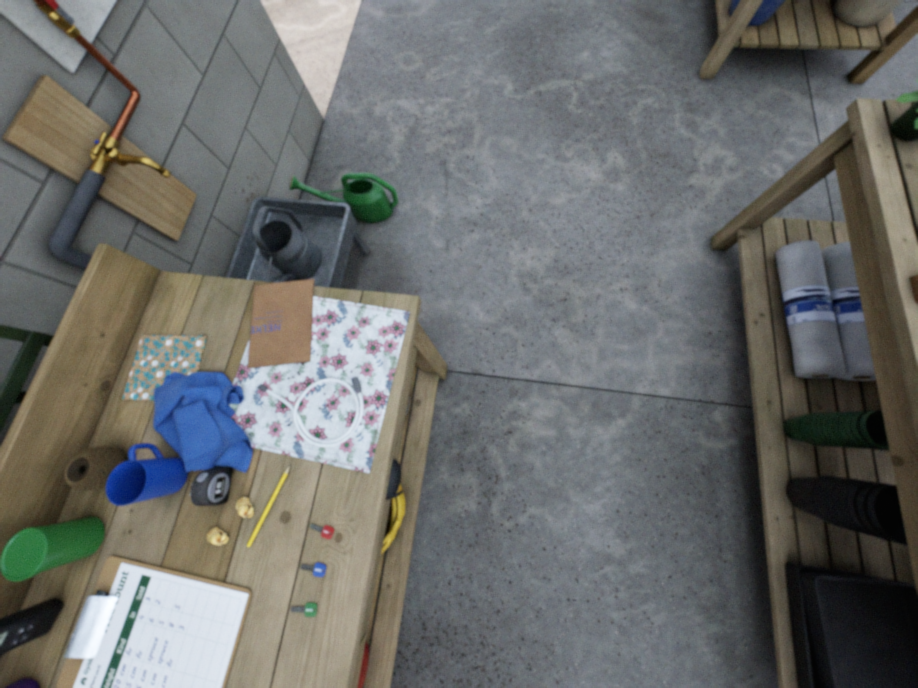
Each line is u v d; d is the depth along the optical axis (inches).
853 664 38.88
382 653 44.26
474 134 76.77
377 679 43.53
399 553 47.36
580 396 59.23
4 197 31.64
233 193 57.30
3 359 32.74
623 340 61.46
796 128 71.51
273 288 32.56
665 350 60.46
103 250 29.16
